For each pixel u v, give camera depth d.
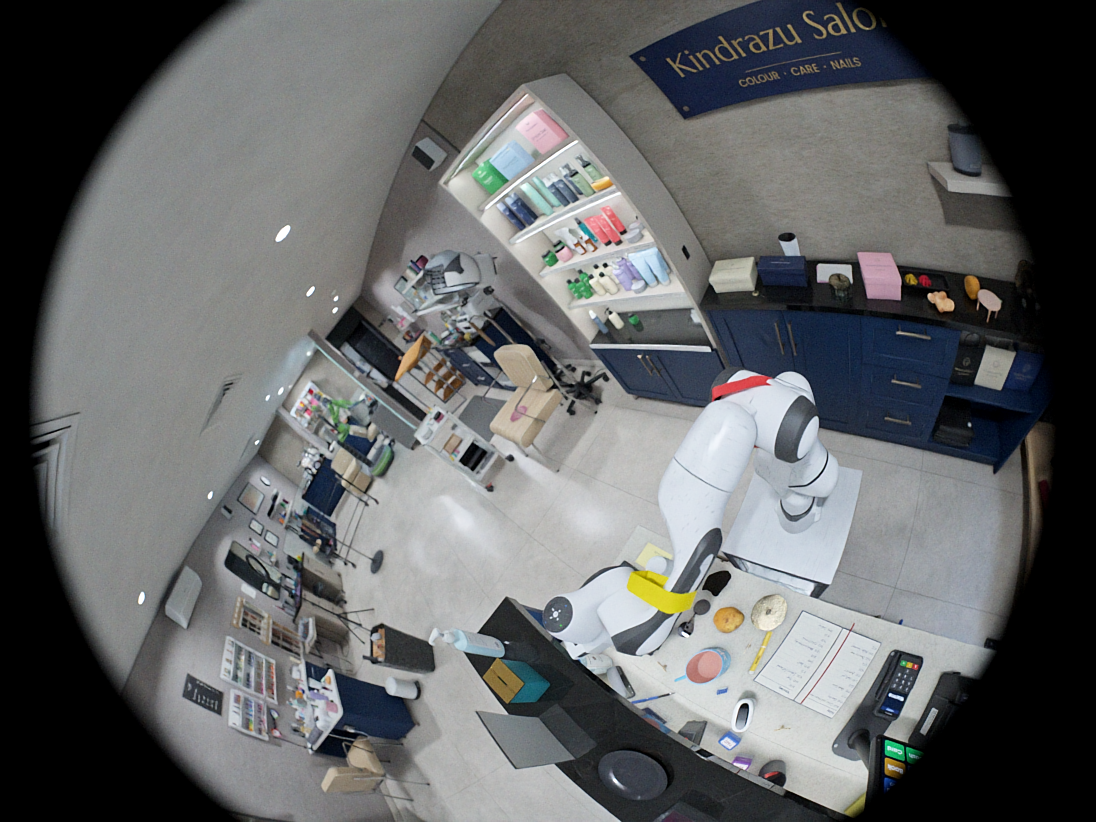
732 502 1.520
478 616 2.121
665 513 0.431
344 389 7.111
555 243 1.821
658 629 0.386
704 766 0.201
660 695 0.565
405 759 1.236
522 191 1.637
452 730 1.395
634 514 1.918
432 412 2.958
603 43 0.568
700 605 0.701
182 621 0.848
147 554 0.609
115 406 0.288
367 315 7.169
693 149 0.881
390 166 1.759
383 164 1.616
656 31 0.422
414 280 3.365
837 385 0.997
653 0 0.283
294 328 3.065
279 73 0.217
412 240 3.008
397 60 0.563
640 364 2.021
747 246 1.134
